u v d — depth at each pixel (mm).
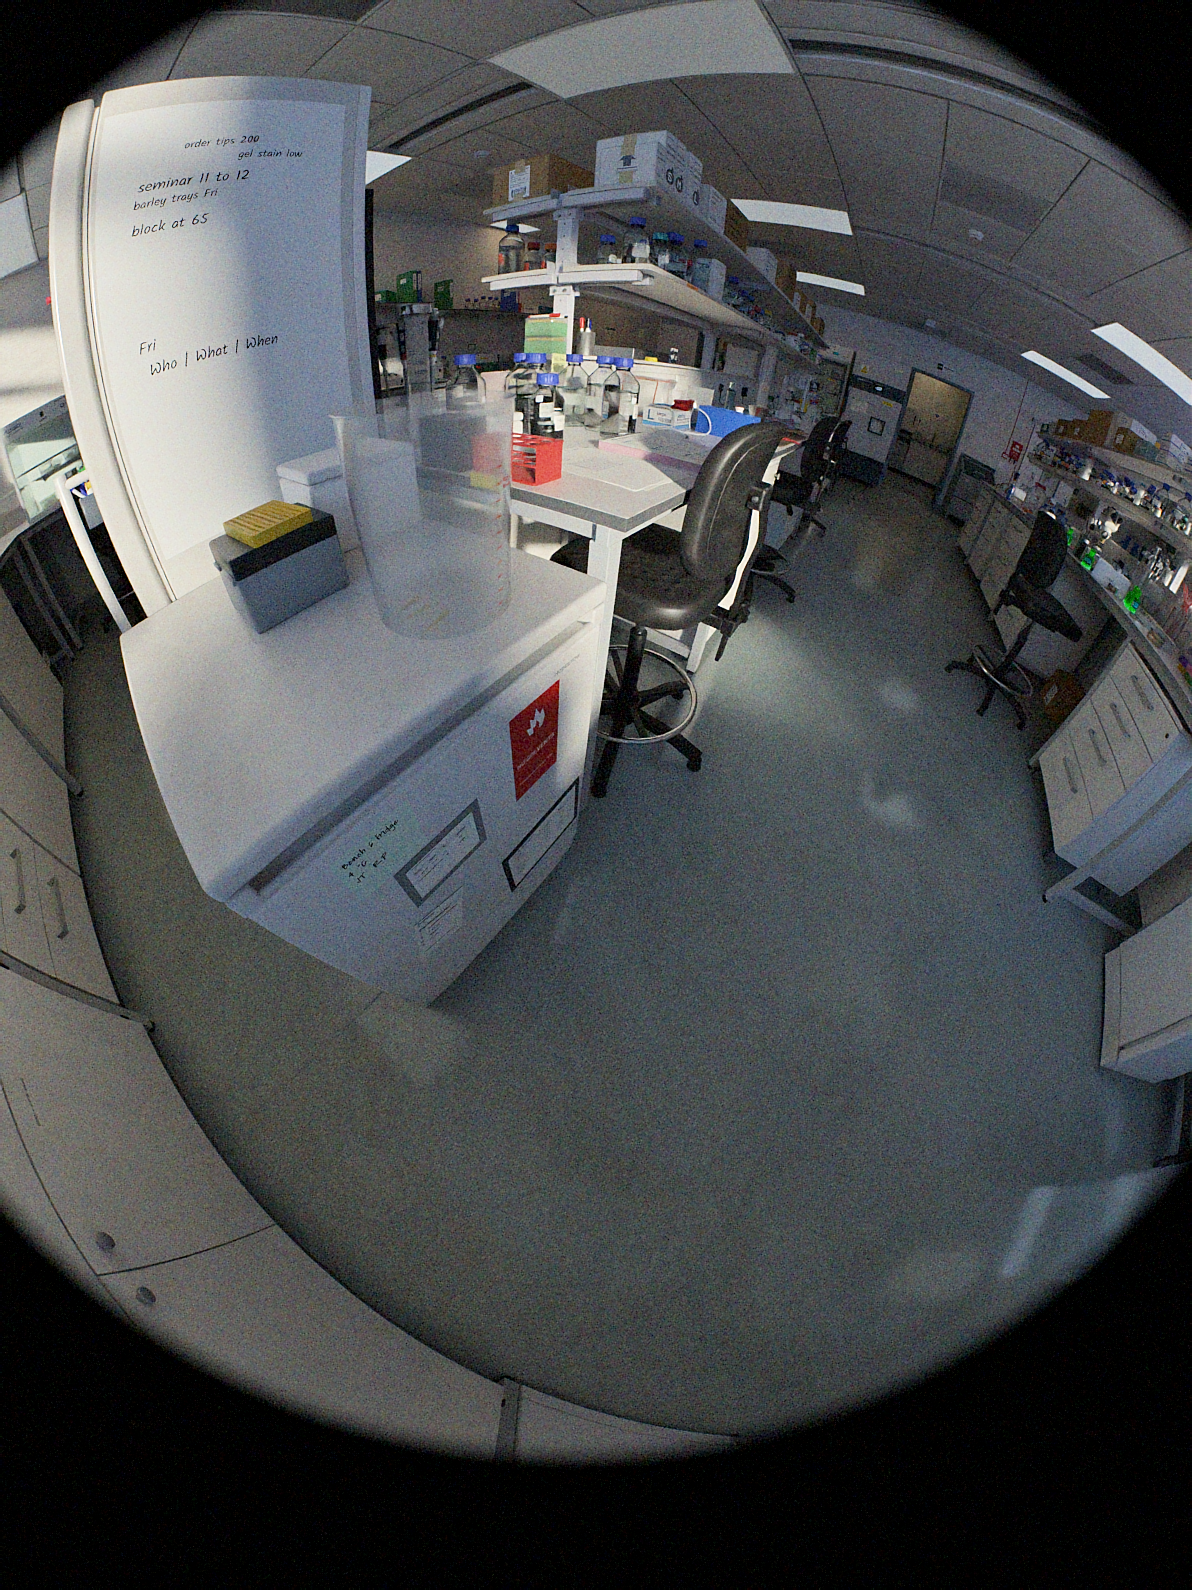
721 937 988
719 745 1473
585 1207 501
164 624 488
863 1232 342
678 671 1467
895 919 984
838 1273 266
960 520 5025
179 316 322
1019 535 2136
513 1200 506
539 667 542
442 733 462
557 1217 480
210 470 512
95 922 731
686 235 1110
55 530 1526
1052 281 831
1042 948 798
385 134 965
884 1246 287
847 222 1631
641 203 805
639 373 1632
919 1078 627
